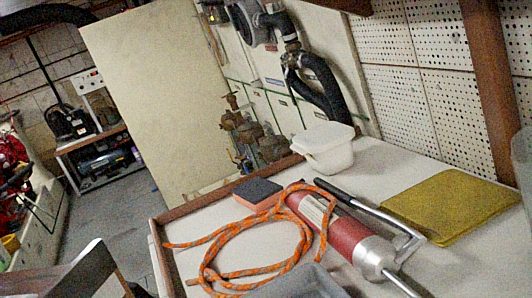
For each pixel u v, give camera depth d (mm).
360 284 615
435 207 694
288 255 734
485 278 549
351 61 1076
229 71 2323
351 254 612
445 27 757
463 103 801
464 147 855
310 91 1321
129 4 4898
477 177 740
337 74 1176
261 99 1986
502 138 704
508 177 731
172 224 995
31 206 3494
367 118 1131
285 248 755
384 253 581
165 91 2471
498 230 621
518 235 597
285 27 1232
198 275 738
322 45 1182
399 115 1016
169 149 2550
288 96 1600
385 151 970
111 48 2342
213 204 1019
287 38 1240
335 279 641
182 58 2457
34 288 1207
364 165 942
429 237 636
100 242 1179
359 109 1149
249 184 974
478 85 701
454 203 687
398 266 589
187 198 2541
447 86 821
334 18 1060
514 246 581
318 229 709
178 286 761
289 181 994
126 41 2355
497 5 633
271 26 1458
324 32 1138
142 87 2431
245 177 1036
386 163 917
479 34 652
